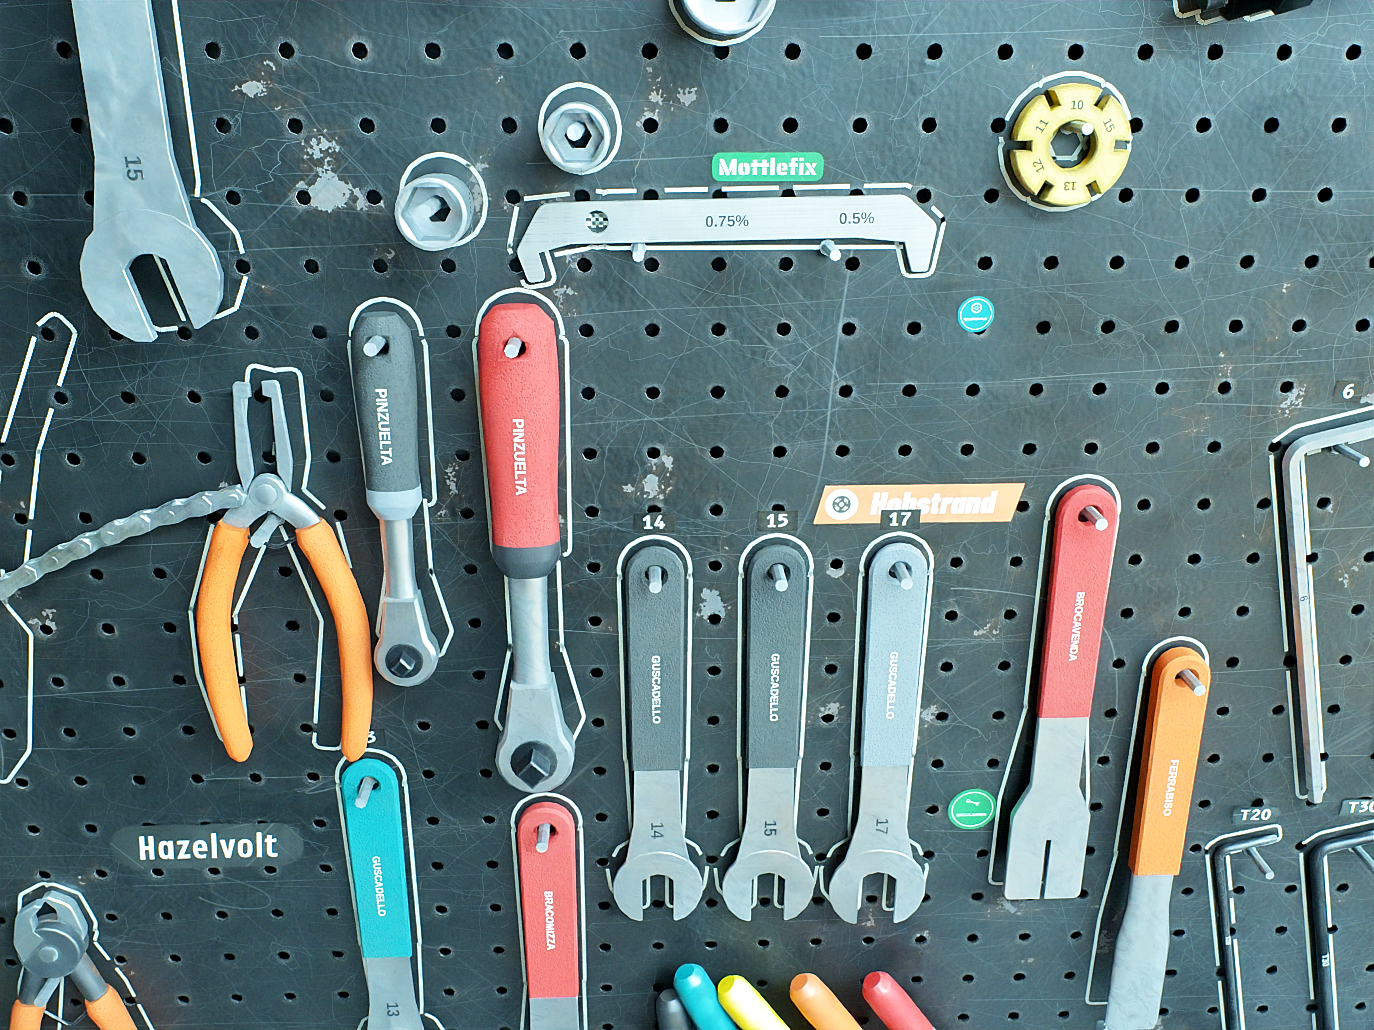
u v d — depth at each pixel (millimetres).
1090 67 469
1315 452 534
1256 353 516
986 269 499
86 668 551
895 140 477
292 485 522
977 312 504
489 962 625
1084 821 589
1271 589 560
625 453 522
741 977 617
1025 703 578
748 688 560
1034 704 579
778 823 588
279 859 595
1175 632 566
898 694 564
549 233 482
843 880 601
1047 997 649
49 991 593
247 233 480
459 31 455
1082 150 481
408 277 490
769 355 508
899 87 469
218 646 532
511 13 454
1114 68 469
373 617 547
